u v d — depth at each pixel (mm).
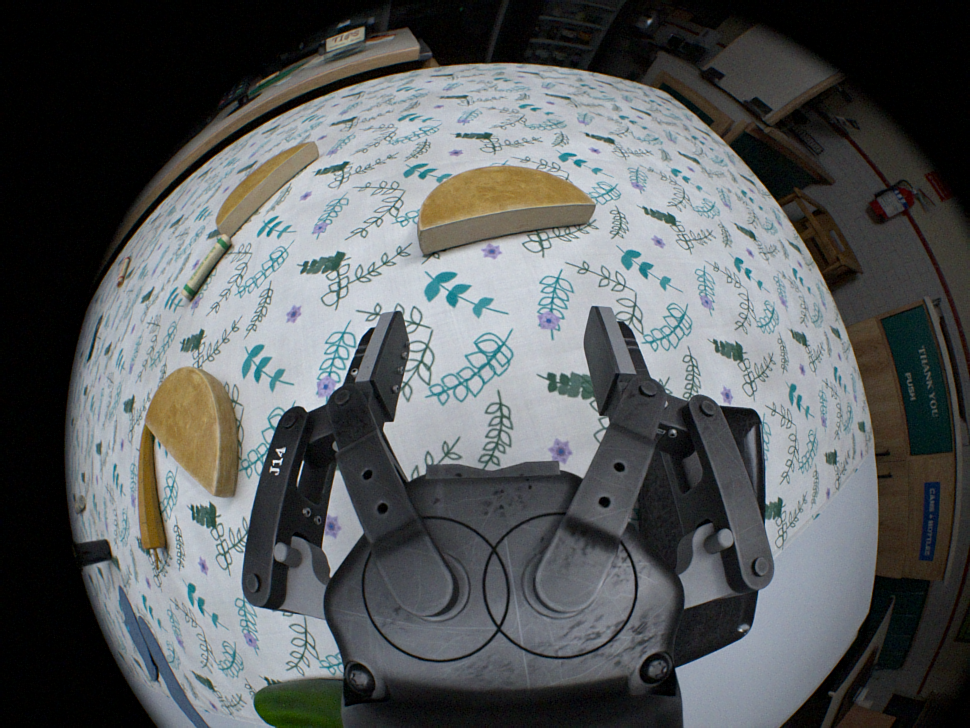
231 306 148
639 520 199
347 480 62
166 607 99
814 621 277
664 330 233
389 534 57
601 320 104
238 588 140
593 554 57
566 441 208
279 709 103
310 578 60
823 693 970
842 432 304
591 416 213
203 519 135
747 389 252
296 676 144
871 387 735
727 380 246
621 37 702
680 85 521
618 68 1097
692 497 88
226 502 145
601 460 70
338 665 157
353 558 59
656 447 100
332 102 160
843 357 326
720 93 446
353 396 79
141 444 97
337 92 159
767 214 317
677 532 218
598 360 108
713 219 272
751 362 257
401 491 62
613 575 64
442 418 190
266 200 151
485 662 52
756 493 234
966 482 425
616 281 227
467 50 1191
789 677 265
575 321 215
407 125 192
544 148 226
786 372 272
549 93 244
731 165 319
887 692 555
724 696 233
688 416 88
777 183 835
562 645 55
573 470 207
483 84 221
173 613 103
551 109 238
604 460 70
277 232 159
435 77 204
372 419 76
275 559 55
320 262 172
